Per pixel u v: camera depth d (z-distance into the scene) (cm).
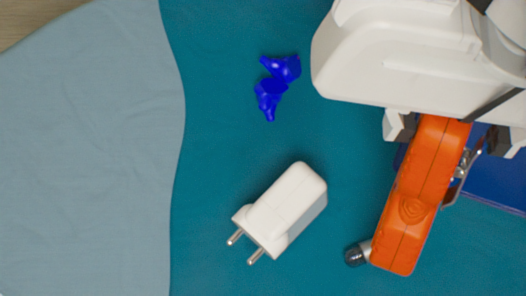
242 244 90.4
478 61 66.5
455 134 73.4
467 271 88.8
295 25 94.3
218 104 93.2
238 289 89.5
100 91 94.1
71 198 92.2
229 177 91.7
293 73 91.2
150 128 93.1
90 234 91.4
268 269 89.8
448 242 89.4
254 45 94.1
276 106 92.0
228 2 95.1
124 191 92.1
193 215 91.2
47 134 93.6
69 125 93.6
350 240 89.9
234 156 92.1
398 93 69.5
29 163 93.1
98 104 93.9
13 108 94.3
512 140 75.7
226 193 91.4
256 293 89.4
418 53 66.3
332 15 66.4
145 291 90.1
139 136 93.0
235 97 93.2
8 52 95.5
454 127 73.5
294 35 94.1
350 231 90.1
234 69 93.8
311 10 94.5
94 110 93.8
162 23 95.1
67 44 95.3
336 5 65.6
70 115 93.8
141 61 94.5
